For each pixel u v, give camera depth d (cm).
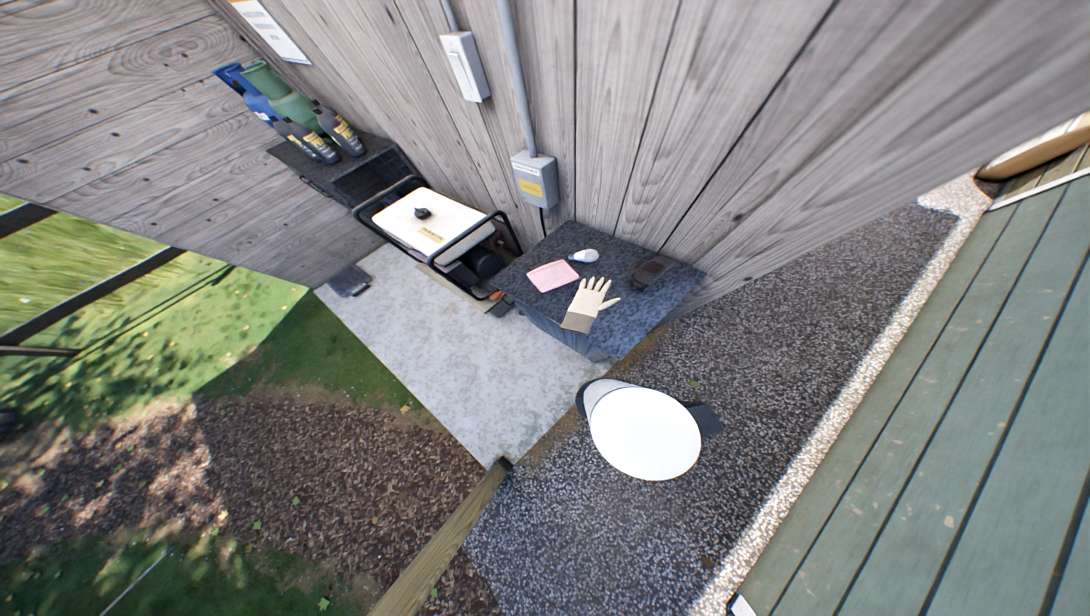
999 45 19.4
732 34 27.4
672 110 37.3
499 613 98.8
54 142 93.4
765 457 109.0
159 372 189.3
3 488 161.0
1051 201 120.0
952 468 75.1
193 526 132.3
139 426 168.4
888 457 89.0
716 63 30.1
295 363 171.8
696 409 66.5
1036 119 21.1
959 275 126.1
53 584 129.5
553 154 60.1
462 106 64.1
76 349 214.6
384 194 109.0
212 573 120.8
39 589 129.4
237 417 159.9
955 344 101.9
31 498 155.2
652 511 106.2
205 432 158.3
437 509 118.8
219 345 193.0
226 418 160.8
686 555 98.3
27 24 77.9
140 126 102.8
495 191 96.5
